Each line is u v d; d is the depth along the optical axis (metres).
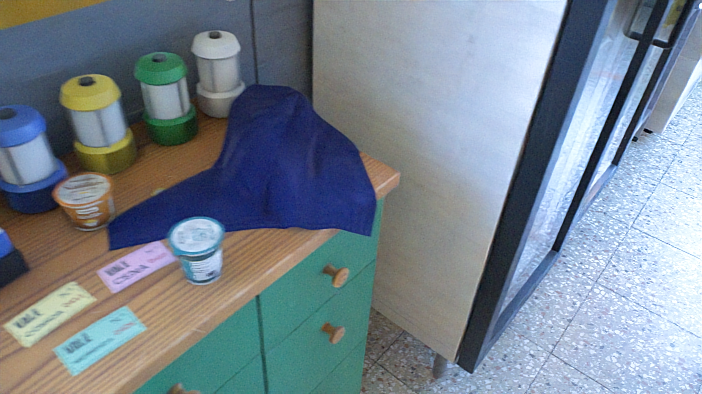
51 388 0.588
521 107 0.966
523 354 1.700
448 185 1.173
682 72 2.482
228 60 0.961
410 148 1.195
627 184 2.415
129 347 0.632
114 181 0.862
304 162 0.876
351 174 0.905
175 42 1.006
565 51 0.869
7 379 0.593
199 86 1.009
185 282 0.711
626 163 2.542
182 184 0.838
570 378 1.643
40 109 0.865
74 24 0.845
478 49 0.967
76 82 0.810
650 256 2.070
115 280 0.706
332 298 0.985
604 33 0.866
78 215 0.747
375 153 1.278
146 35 0.953
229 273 0.727
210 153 0.933
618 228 2.184
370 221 0.860
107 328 0.648
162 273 0.721
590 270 1.996
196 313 0.674
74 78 0.825
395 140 1.214
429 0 0.985
